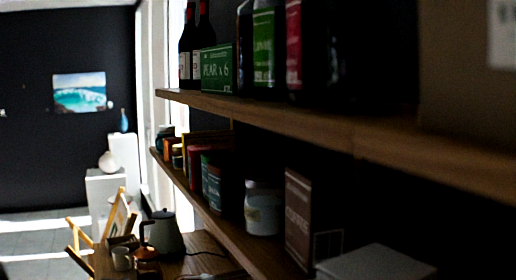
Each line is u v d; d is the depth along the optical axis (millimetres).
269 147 1230
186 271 1528
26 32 4197
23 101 4316
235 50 839
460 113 289
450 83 297
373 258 502
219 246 1763
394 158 321
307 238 588
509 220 475
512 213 470
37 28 4251
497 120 252
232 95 854
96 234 3591
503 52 240
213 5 1650
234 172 862
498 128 252
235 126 1499
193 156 1056
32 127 4412
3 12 4015
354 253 521
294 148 1080
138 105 4699
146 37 3772
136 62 4607
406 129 336
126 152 4594
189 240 1839
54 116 4519
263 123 567
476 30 262
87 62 4601
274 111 531
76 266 3211
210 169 884
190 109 2142
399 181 702
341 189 584
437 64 309
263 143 1270
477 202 532
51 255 3375
